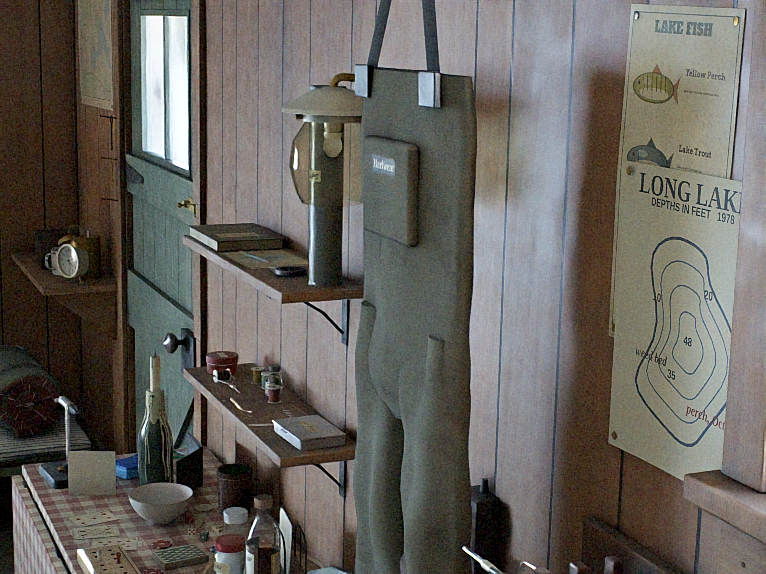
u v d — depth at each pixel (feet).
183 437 11.621
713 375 4.573
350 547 7.891
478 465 6.292
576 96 5.318
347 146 7.586
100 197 14.038
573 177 5.372
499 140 5.926
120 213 12.951
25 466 10.040
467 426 5.150
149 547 8.565
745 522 4.226
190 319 10.956
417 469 5.293
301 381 8.528
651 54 4.827
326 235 7.329
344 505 7.944
